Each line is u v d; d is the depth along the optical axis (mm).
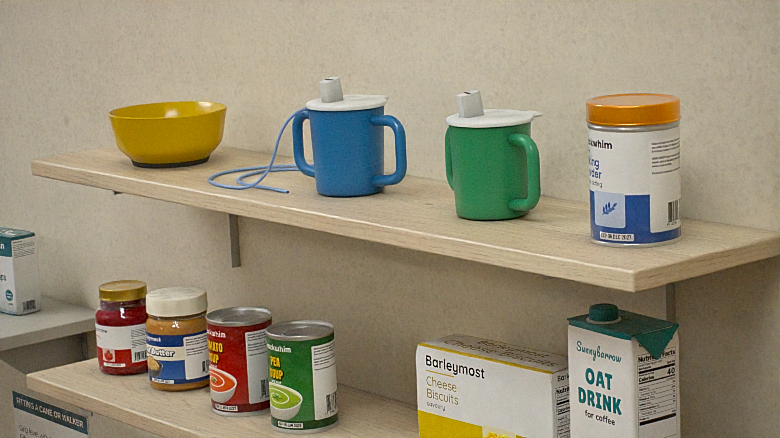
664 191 1775
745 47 1820
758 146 1827
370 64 2235
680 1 1871
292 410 2168
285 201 2082
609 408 1805
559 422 1920
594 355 1812
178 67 2528
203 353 2363
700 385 1928
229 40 2434
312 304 2389
